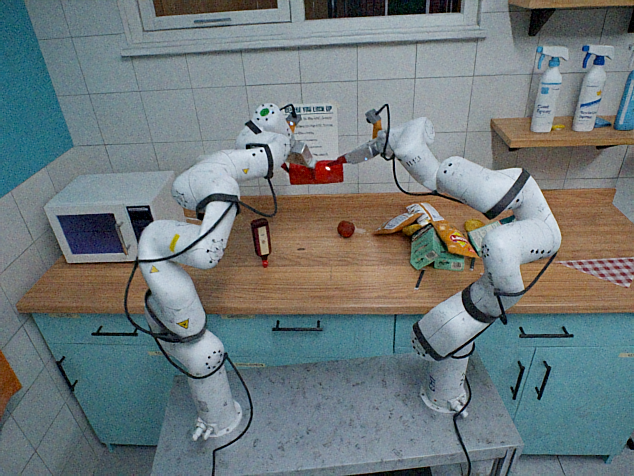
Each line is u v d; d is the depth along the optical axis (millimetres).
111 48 1532
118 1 1459
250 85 1571
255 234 1384
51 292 1423
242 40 1491
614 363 1391
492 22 1412
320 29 1494
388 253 1501
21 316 1441
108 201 1419
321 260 1489
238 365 1505
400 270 1416
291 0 1452
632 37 1404
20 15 1446
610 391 1462
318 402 1220
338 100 1580
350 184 1753
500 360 1414
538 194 877
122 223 1432
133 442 1805
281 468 1064
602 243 1474
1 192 1364
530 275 1354
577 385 1455
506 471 1152
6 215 1384
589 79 1328
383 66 1508
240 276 1439
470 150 1646
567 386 1460
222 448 1087
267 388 1270
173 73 1565
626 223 1570
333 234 1625
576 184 1689
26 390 1453
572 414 1536
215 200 856
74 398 1710
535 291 1289
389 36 1428
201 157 1704
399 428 1136
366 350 1427
